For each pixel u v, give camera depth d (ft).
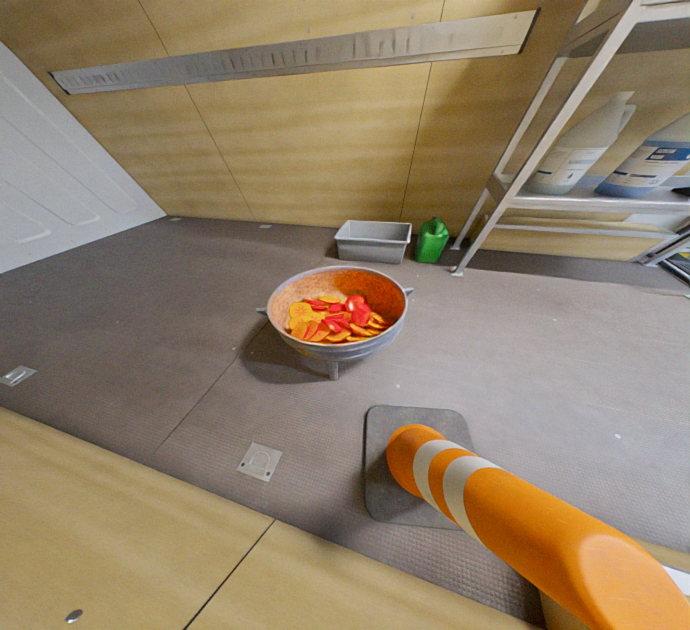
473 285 3.093
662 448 1.539
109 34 2.849
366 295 2.276
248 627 0.679
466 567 1.157
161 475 1.464
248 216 5.256
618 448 1.547
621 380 1.937
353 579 0.997
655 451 1.527
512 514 0.489
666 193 2.302
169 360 2.242
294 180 4.098
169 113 3.560
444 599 1.025
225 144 3.798
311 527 1.287
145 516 1.040
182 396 1.937
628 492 1.366
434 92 2.606
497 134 2.809
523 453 1.540
